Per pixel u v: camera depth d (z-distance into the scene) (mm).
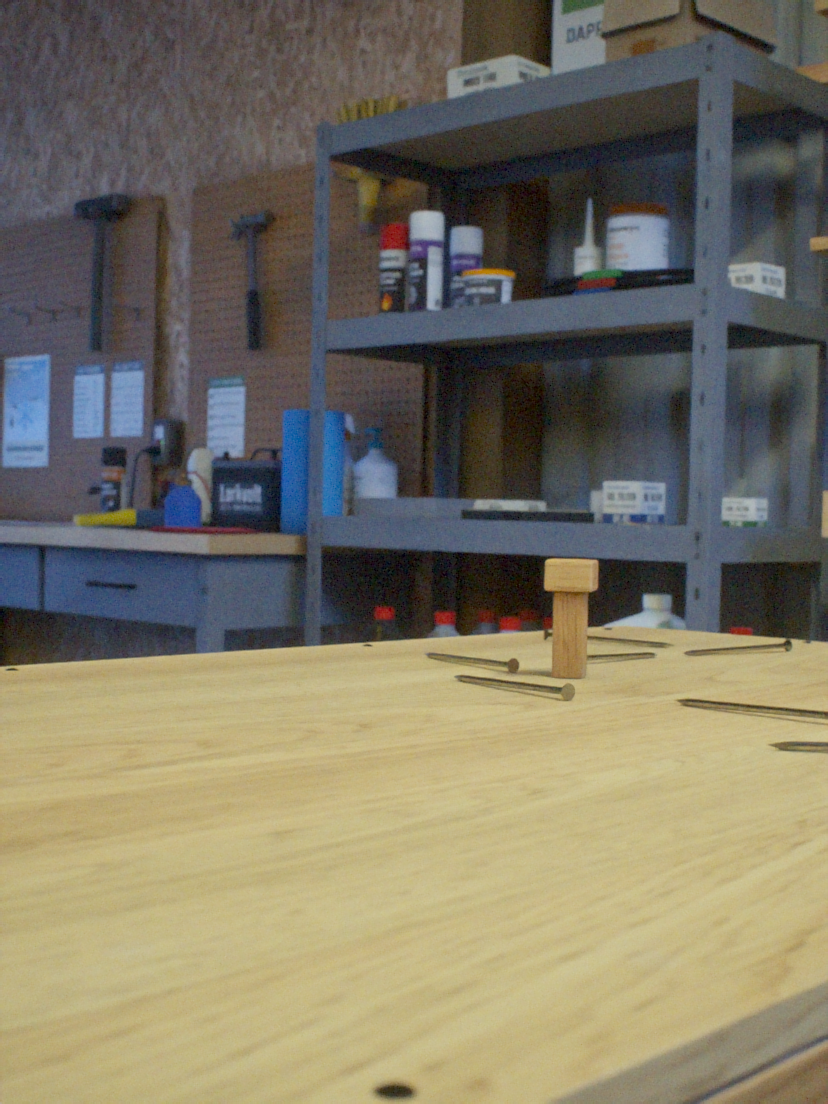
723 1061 279
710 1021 280
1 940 321
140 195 4041
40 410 4327
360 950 320
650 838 439
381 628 2918
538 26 3210
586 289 2531
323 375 2930
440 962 313
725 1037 279
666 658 1001
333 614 3148
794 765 575
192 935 328
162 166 3974
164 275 3967
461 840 431
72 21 4267
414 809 474
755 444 2907
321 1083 245
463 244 2989
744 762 580
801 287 2838
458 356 3217
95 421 4137
